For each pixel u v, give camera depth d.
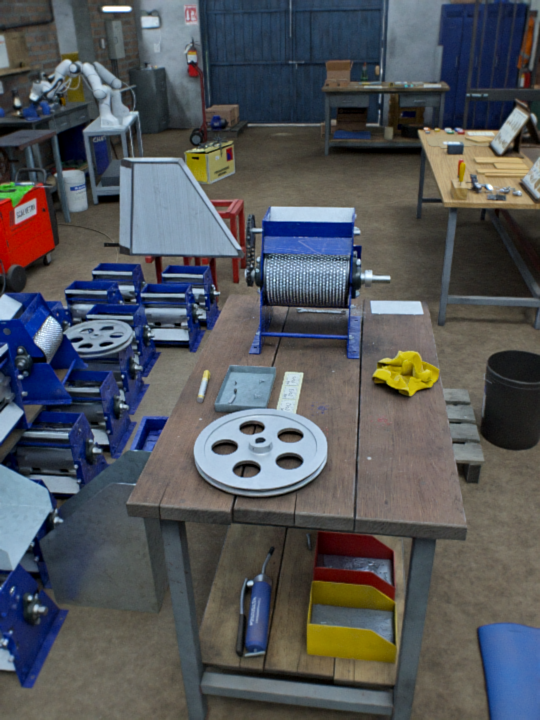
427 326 2.037
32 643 1.946
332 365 1.832
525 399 2.696
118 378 3.121
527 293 4.368
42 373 2.529
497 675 1.848
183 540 1.462
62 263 5.143
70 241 5.638
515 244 5.260
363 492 1.351
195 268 3.971
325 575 1.867
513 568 2.246
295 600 1.908
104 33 9.132
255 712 1.807
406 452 1.467
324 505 1.319
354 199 6.601
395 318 2.095
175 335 3.721
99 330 3.155
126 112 7.214
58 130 6.712
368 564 1.975
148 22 10.231
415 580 1.396
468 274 4.700
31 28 7.149
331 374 1.788
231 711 1.812
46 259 5.059
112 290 3.714
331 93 8.169
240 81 10.675
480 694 1.833
